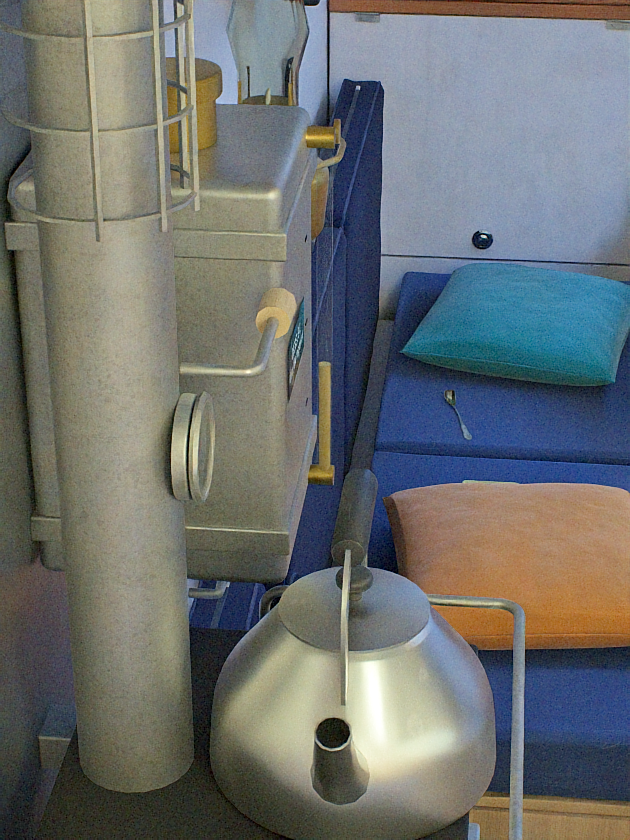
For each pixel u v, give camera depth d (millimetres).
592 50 3255
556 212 3406
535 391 3004
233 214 1137
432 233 3453
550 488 2499
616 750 2184
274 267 1152
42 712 1324
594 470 2767
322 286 2457
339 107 3136
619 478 2745
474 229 3440
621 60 3258
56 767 1323
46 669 1329
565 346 2955
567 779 2209
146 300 1009
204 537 1248
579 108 3307
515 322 2996
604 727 2203
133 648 1109
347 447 2897
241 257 1147
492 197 3406
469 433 2869
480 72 3296
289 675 1109
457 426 2894
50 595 1330
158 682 1128
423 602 1142
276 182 1136
